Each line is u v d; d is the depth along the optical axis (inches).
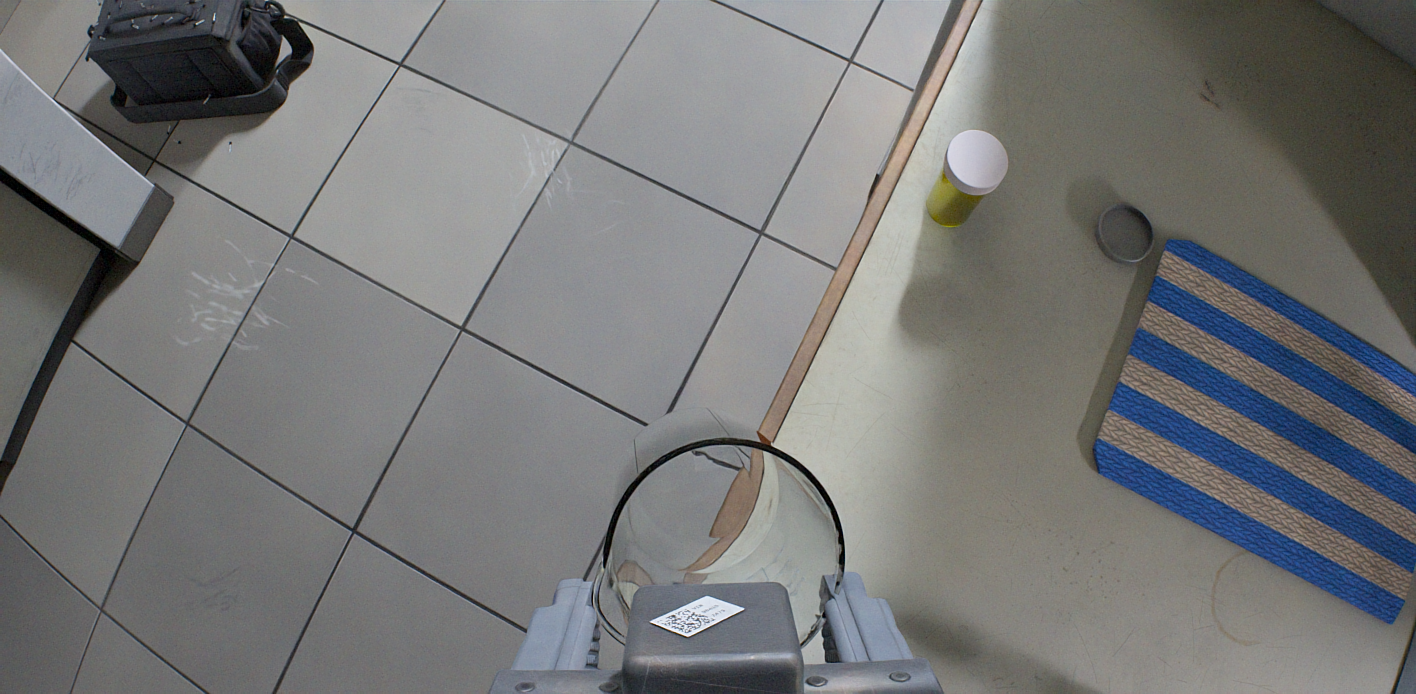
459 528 52.58
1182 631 22.49
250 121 58.23
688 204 57.59
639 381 54.90
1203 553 22.98
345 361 54.62
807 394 23.67
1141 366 23.93
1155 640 22.42
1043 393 23.86
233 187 57.07
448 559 52.14
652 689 6.22
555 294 55.99
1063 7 26.67
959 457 23.40
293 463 53.06
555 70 59.52
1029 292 24.49
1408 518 23.14
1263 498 23.19
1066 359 24.09
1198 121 25.94
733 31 60.57
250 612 50.87
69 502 51.79
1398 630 22.54
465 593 51.72
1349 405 23.87
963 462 23.38
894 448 23.41
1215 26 26.80
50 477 52.09
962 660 22.22
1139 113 25.91
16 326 47.75
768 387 55.06
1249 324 24.32
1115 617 22.55
